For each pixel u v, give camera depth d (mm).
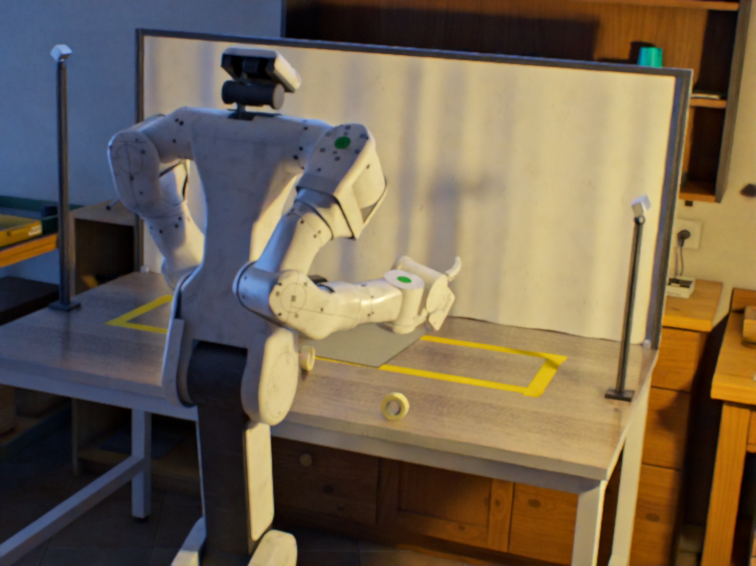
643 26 3311
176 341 2198
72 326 2897
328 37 3636
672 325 3032
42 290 3970
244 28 3737
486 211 3075
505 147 3012
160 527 3580
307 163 2022
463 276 3138
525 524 3304
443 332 3016
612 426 2437
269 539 2352
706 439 3530
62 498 3735
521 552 3328
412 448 2366
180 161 2317
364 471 3441
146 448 3544
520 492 3287
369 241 3191
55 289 3990
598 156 2934
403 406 2386
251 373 2143
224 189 2148
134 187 2231
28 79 4054
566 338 3023
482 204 3076
